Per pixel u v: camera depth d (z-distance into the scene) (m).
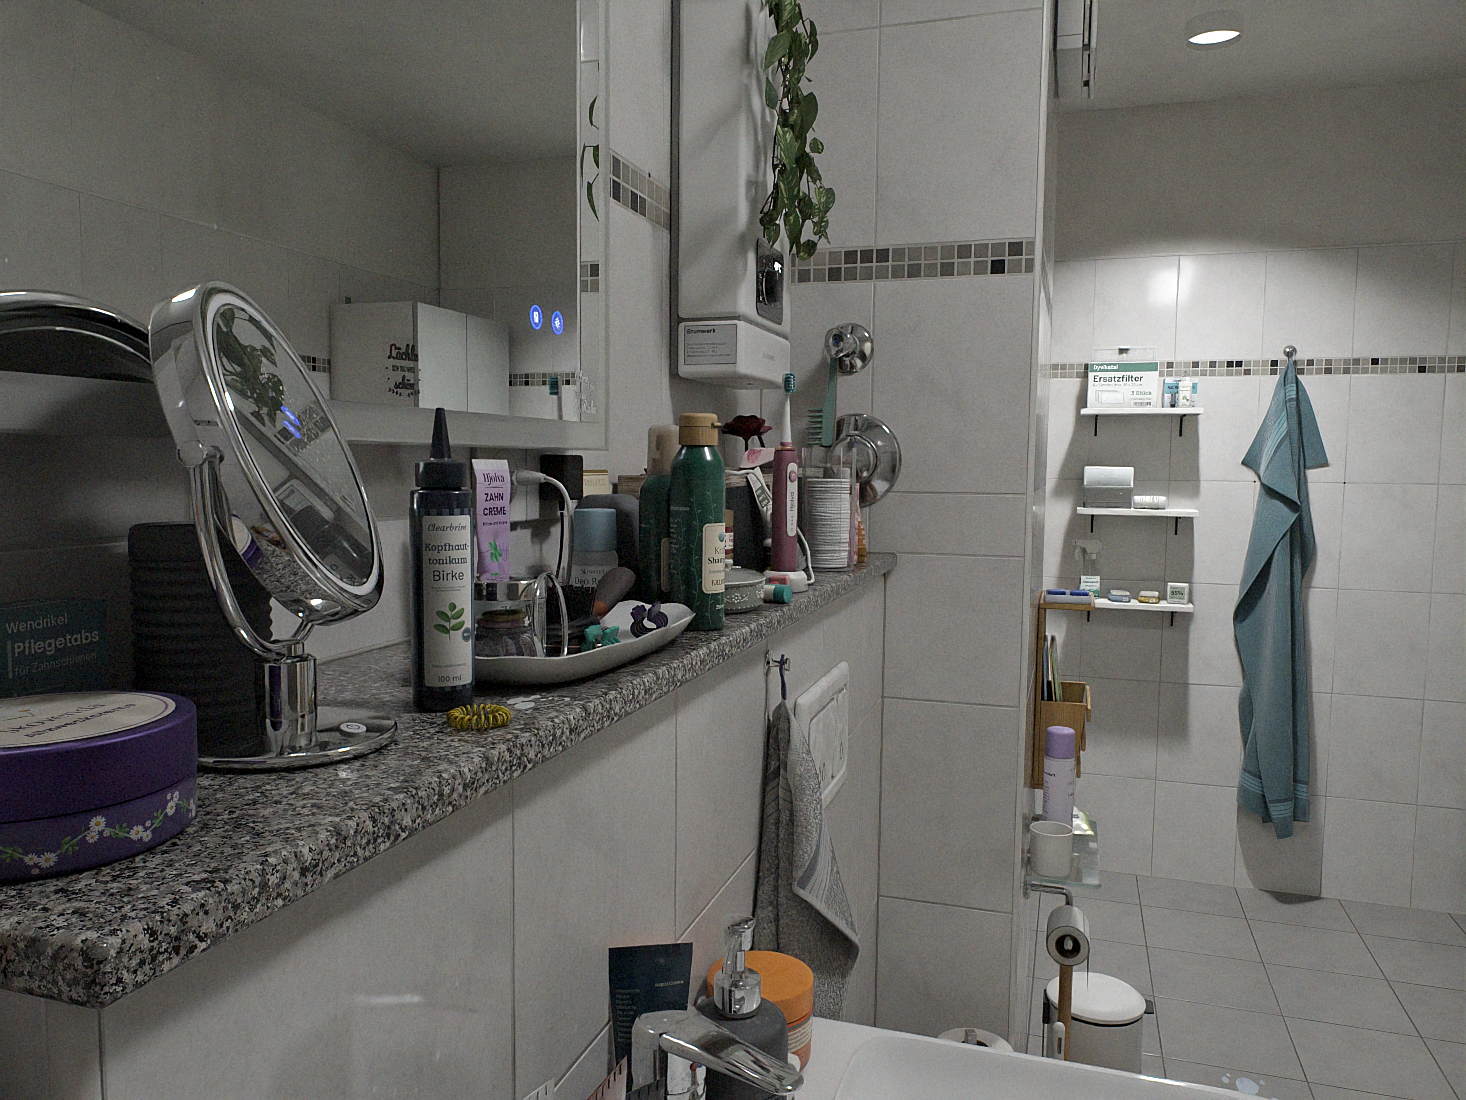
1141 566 3.511
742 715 0.988
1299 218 3.299
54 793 0.357
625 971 0.716
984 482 1.650
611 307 1.184
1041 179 1.592
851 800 1.511
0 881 0.354
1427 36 2.840
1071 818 1.889
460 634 0.603
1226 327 3.377
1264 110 3.306
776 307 1.450
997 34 1.594
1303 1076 2.414
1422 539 3.253
